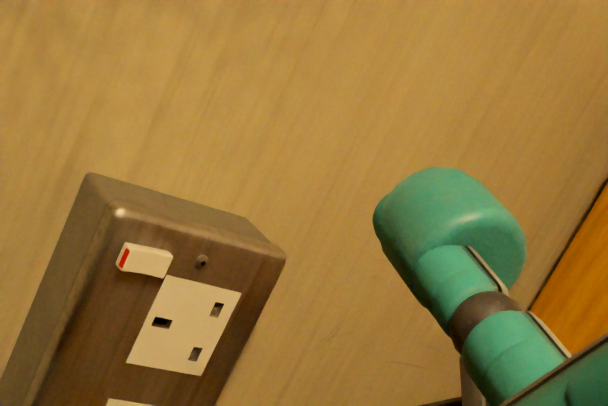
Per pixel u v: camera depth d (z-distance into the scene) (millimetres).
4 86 380
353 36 431
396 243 191
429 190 189
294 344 508
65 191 412
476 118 482
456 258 178
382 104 455
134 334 411
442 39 451
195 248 402
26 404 413
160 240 393
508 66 474
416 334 541
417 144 475
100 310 398
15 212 408
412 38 444
